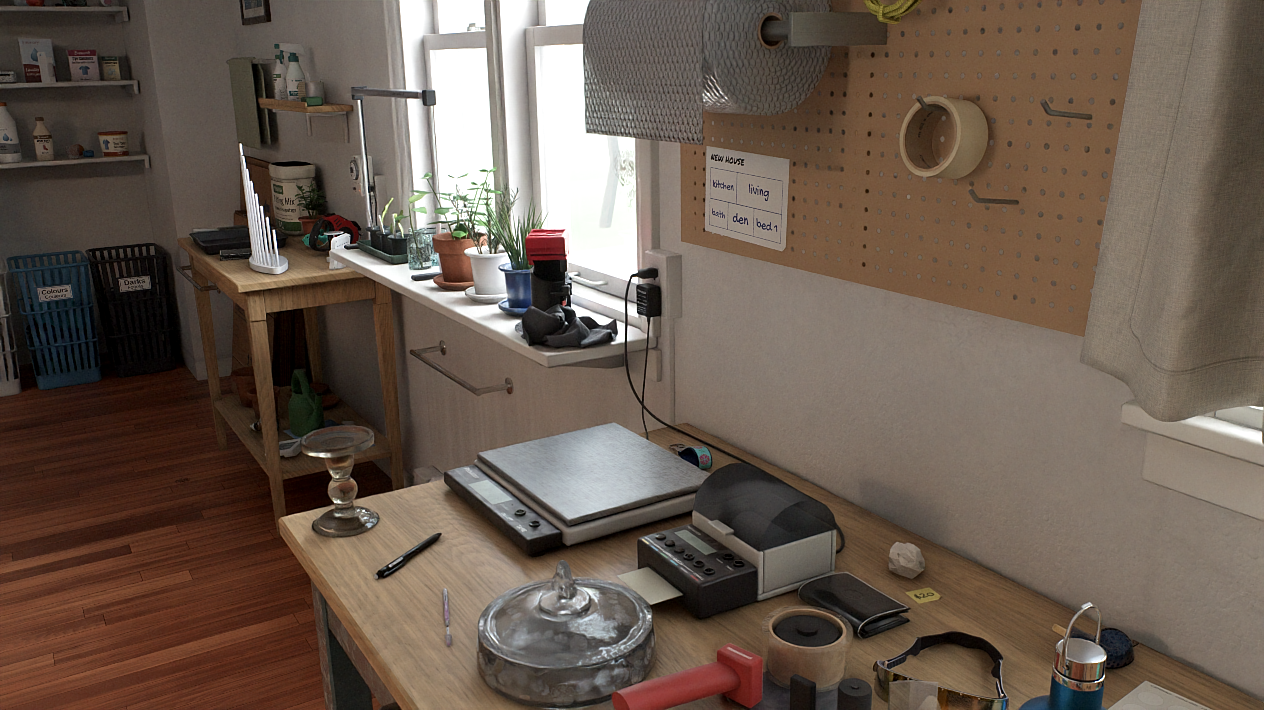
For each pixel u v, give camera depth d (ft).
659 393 6.681
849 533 4.862
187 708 7.775
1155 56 3.349
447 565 4.639
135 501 11.487
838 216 4.878
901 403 4.858
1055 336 4.084
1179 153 3.099
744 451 5.889
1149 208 3.460
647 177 6.270
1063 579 4.240
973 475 4.557
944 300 4.413
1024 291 4.061
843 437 5.243
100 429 13.789
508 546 4.807
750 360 5.799
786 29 4.245
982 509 4.545
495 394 8.986
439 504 5.276
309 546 4.849
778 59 4.443
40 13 15.739
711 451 5.900
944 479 4.706
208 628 8.871
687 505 5.034
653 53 4.584
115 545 10.443
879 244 4.682
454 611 4.252
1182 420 3.581
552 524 4.816
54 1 16.003
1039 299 4.008
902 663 3.825
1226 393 3.314
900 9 4.126
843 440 5.246
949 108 3.999
